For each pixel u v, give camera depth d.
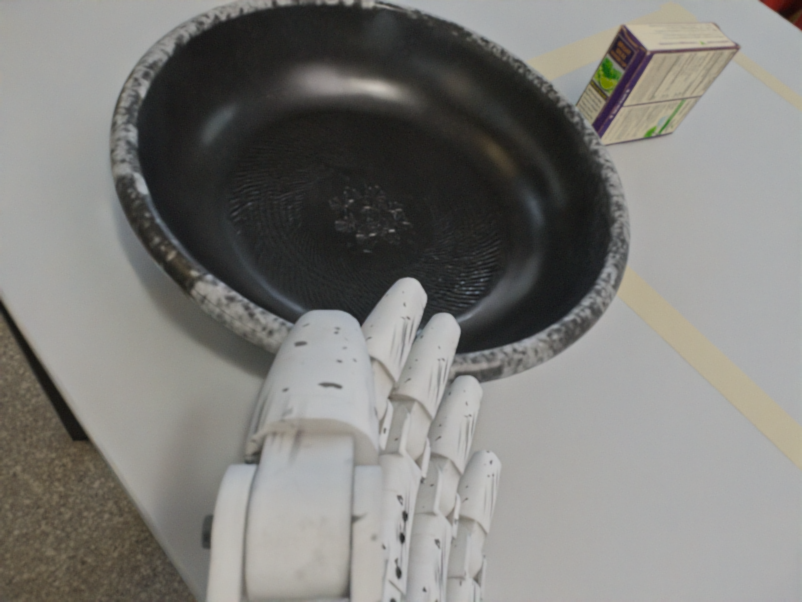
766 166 0.431
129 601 0.874
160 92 0.245
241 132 0.288
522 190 0.308
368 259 0.273
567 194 0.291
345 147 0.308
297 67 0.307
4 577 0.851
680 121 0.410
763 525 0.265
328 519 0.050
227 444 0.228
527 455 0.256
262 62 0.295
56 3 0.342
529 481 0.250
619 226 0.254
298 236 0.270
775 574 0.253
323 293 0.254
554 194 0.297
